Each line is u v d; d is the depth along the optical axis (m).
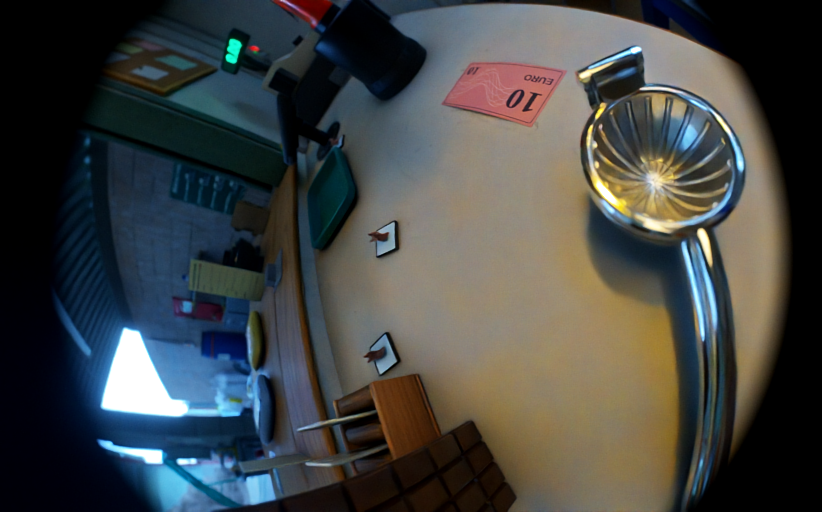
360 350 0.249
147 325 2.353
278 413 0.306
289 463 0.188
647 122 0.080
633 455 0.073
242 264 0.469
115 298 1.802
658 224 0.064
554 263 0.135
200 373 3.969
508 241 0.160
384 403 0.147
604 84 0.079
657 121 0.076
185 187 1.598
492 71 0.198
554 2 1.090
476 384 0.152
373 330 0.240
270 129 0.599
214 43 0.817
